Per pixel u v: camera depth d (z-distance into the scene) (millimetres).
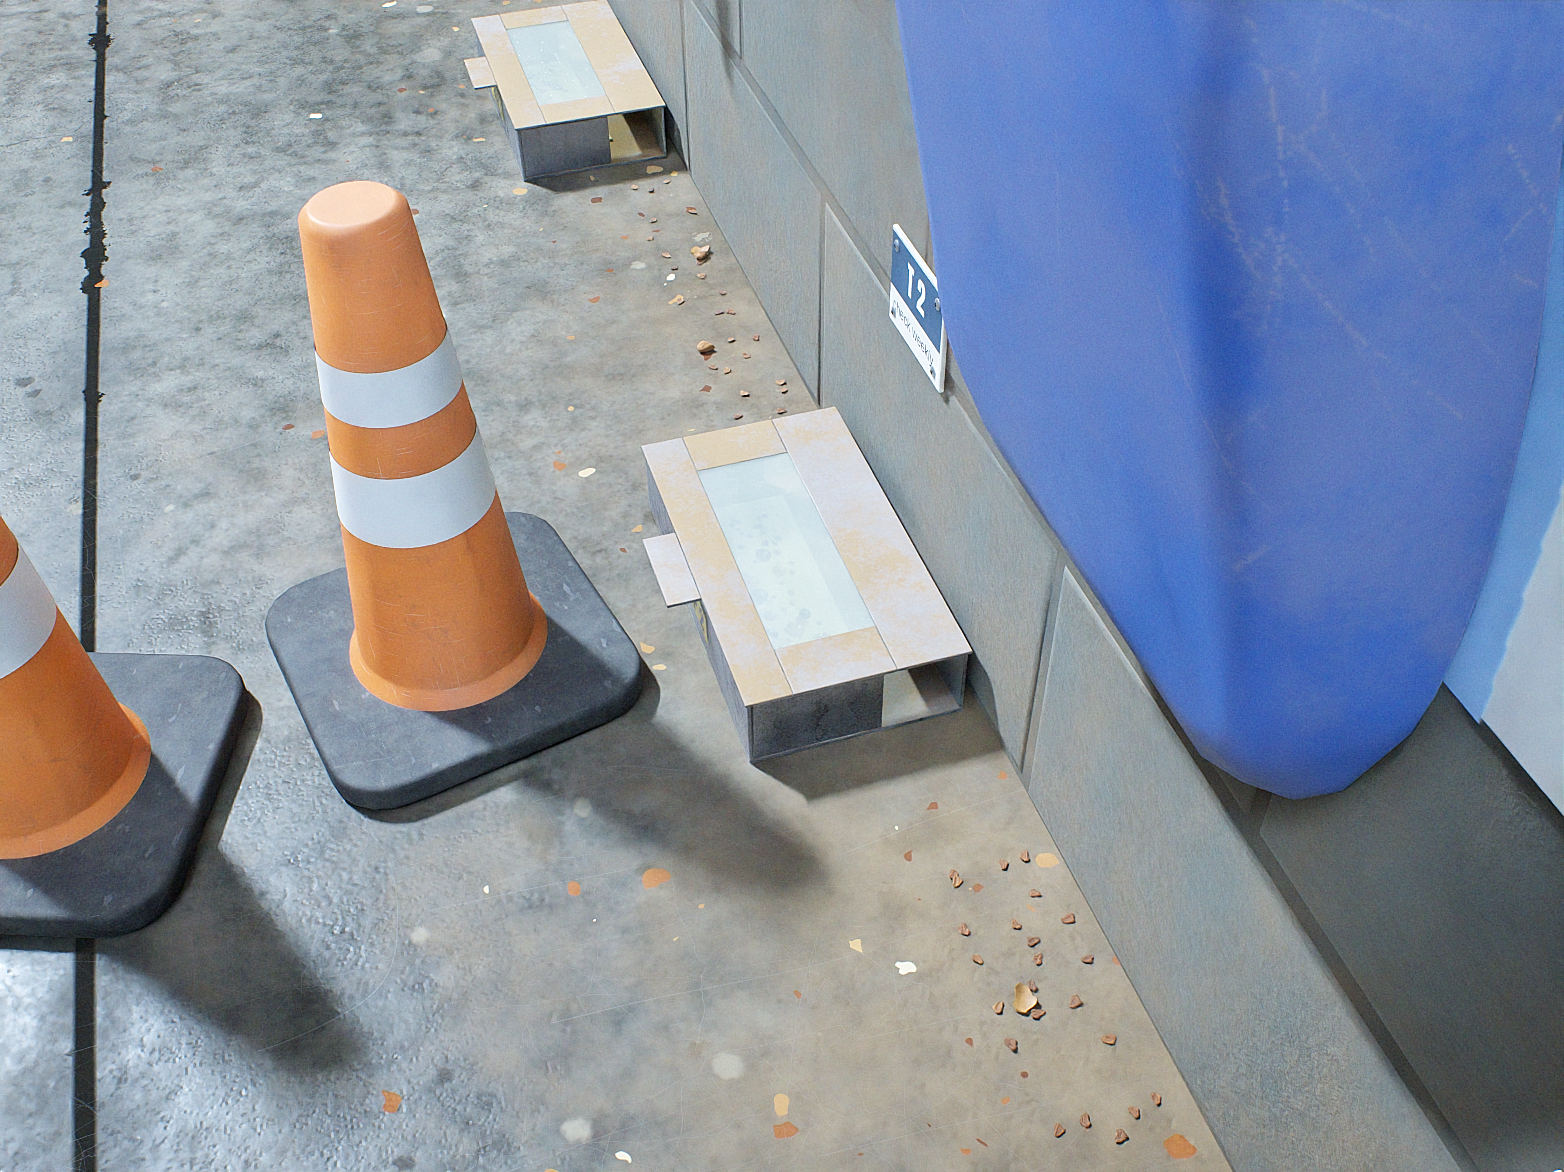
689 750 1028
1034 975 901
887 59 948
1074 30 430
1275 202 383
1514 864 527
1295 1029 708
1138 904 855
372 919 934
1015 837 973
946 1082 853
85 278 1454
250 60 1786
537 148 1552
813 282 1216
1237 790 713
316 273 843
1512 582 479
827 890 946
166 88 1739
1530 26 356
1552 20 356
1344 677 499
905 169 961
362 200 843
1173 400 467
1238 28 358
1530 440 457
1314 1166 718
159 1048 872
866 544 1082
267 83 1743
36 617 886
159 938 925
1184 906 797
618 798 999
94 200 1560
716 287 1426
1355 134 368
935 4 546
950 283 684
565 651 1064
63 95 1732
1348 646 490
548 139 1549
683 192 1551
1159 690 621
